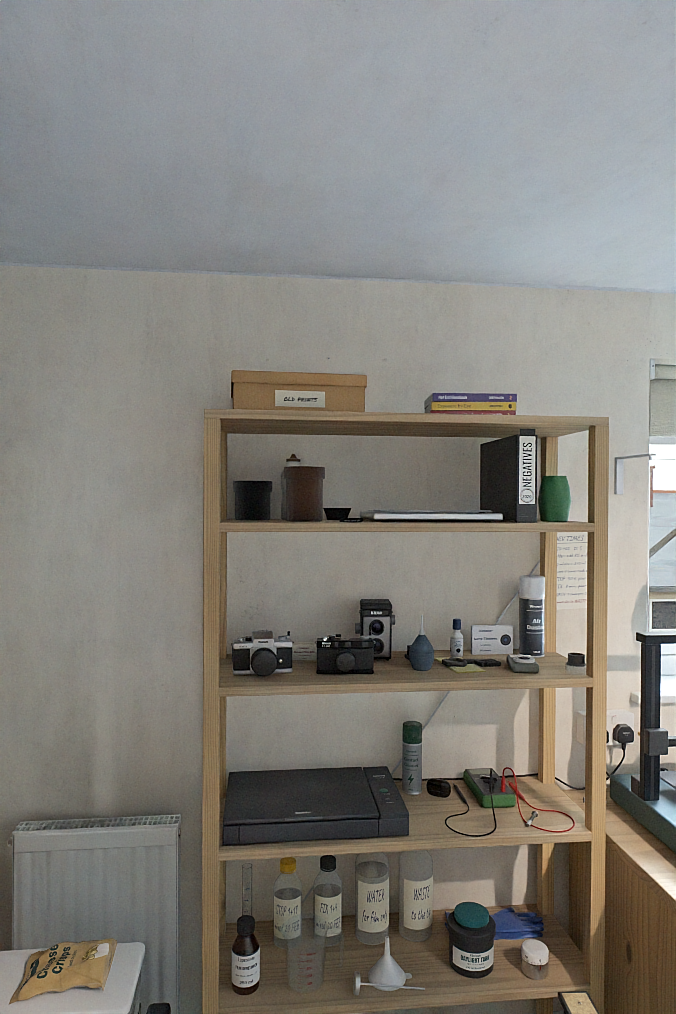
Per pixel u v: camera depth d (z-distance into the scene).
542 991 1.526
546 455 1.791
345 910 1.806
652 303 1.883
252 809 1.516
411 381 1.809
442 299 1.816
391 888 1.820
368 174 1.229
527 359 1.845
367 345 1.795
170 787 1.751
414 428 1.607
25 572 1.705
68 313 1.709
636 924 1.502
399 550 1.811
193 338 1.745
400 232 1.492
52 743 1.717
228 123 1.066
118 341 1.724
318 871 1.797
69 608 1.718
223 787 1.707
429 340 1.814
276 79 0.954
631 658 1.888
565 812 1.634
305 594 1.785
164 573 1.743
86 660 1.724
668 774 1.688
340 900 1.683
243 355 1.759
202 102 1.010
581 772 1.876
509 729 1.851
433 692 1.826
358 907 1.688
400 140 1.113
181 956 1.760
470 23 0.841
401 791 1.748
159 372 1.736
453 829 1.540
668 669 2.073
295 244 1.565
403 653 1.773
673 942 1.366
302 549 1.782
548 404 1.853
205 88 0.976
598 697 1.532
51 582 1.713
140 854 1.658
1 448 1.695
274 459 1.771
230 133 1.095
